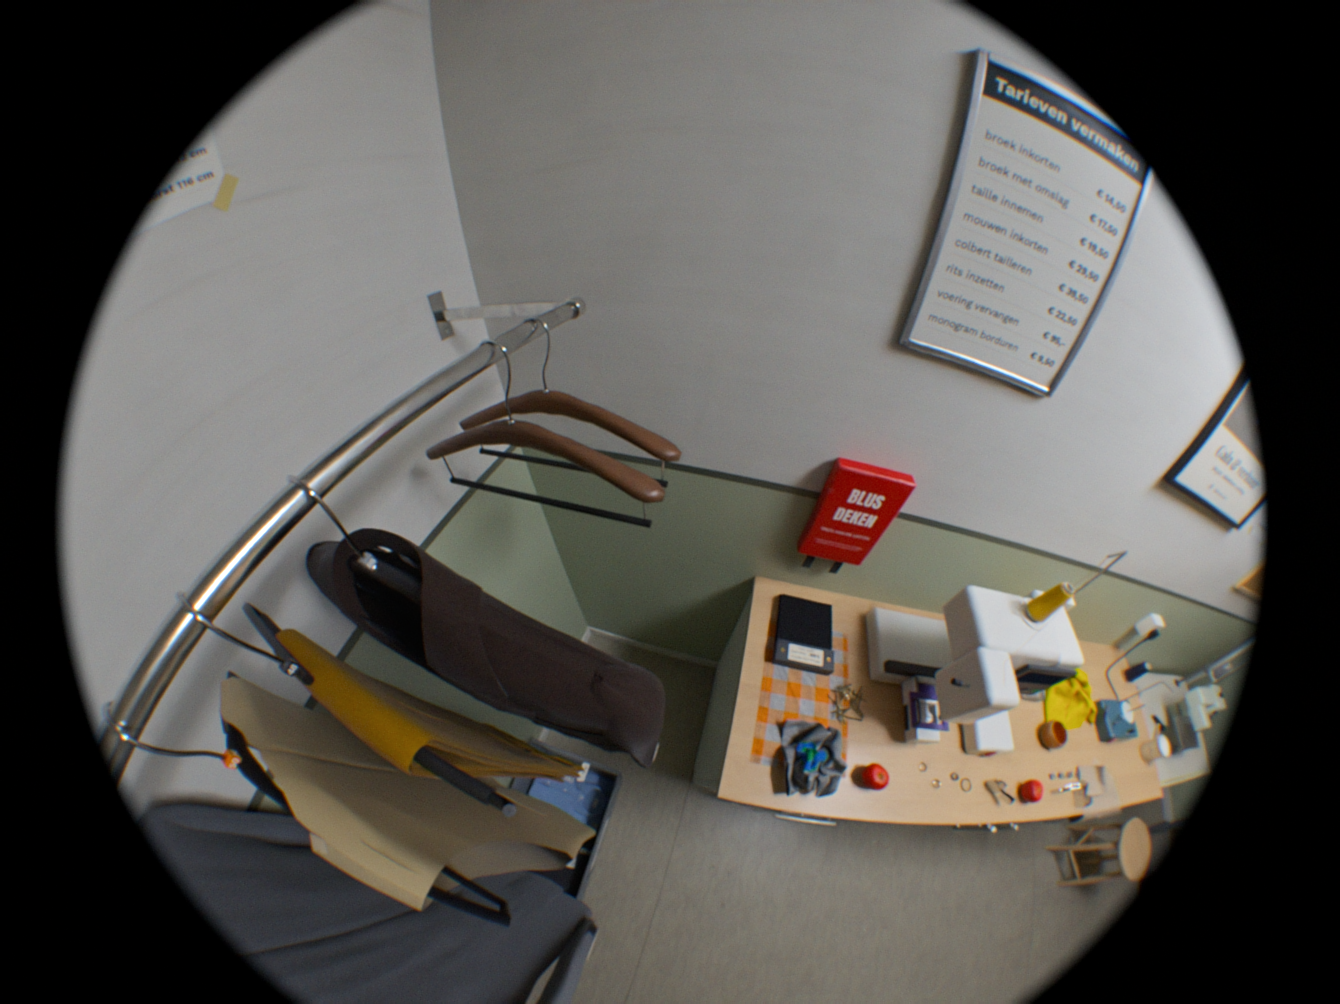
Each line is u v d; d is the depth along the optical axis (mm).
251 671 282
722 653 1521
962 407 469
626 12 186
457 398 612
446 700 730
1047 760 533
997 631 495
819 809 570
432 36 192
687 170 351
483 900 375
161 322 122
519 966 251
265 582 307
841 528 717
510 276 530
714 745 939
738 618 1227
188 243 114
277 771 130
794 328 485
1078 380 339
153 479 155
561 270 506
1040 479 487
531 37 215
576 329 589
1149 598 517
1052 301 286
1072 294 262
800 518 784
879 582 864
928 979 550
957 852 924
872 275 386
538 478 953
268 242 199
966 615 555
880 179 288
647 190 383
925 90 180
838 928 809
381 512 496
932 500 625
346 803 148
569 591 1422
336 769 187
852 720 700
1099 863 527
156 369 133
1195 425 232
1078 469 433
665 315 530
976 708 451
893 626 807
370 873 116
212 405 207
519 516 944
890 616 828
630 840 1117
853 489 632
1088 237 198
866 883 922
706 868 1037
